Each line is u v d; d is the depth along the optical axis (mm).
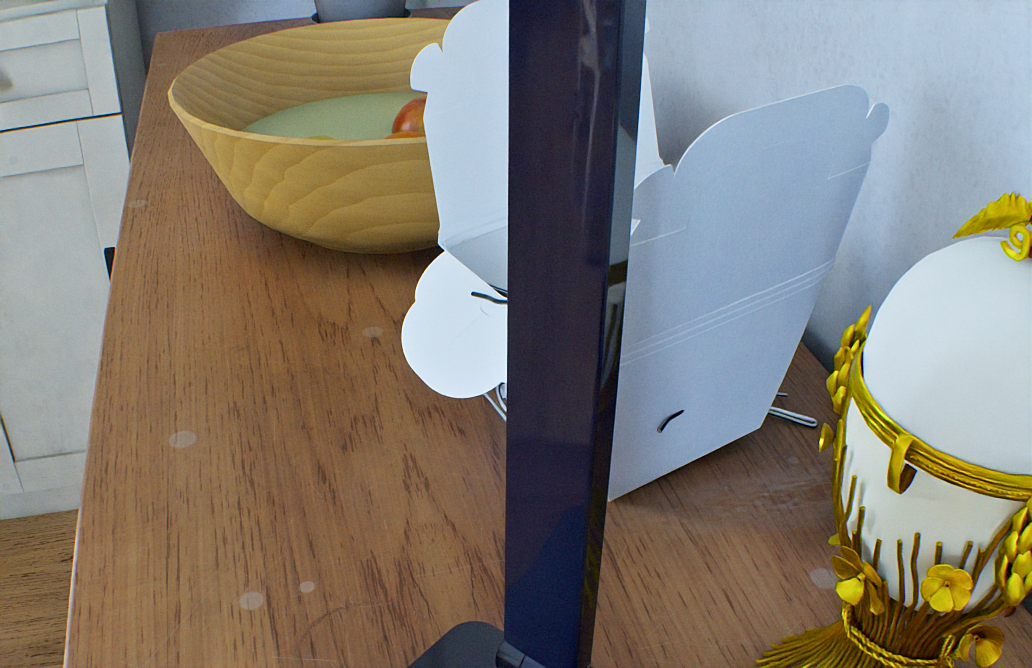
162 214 701
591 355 242
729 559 424
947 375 234
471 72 436
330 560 423
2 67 1172
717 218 347
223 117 679
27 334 1407
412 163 546
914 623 287
